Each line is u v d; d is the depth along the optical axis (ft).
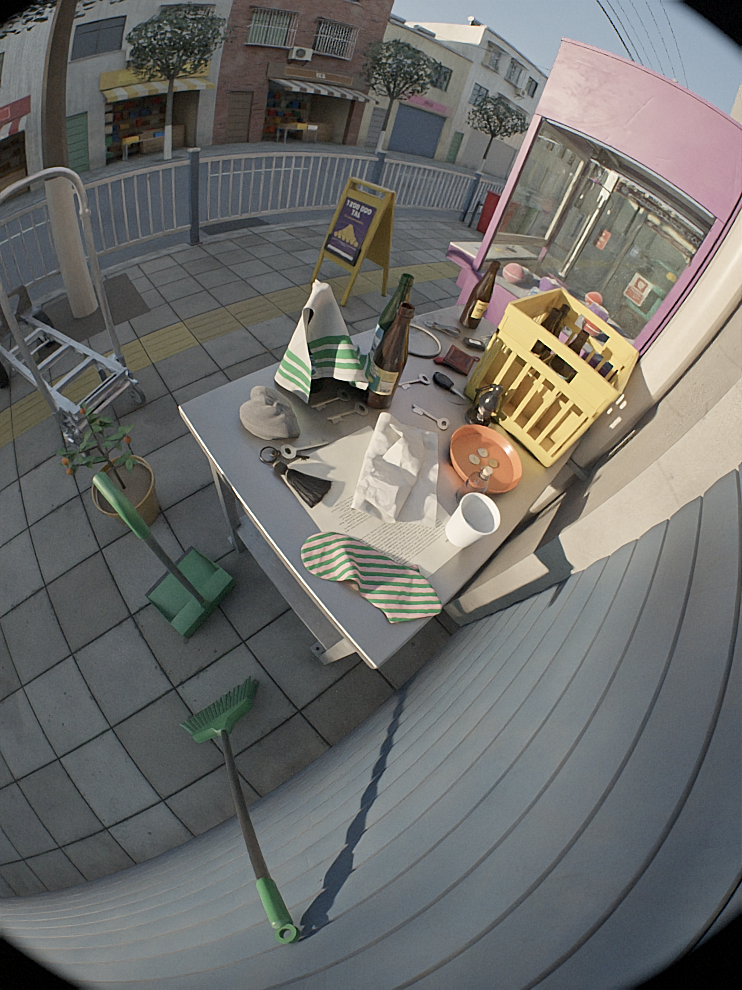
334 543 1.805
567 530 2.267
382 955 0.319
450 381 2.676
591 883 0.279
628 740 0.663
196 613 3.356
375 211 5.852
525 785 0.843
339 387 2.446
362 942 0.404
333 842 1.184
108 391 4.043
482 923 0.336
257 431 2.055
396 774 1.627
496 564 3.702
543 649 1.756
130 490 3.591
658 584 1.213
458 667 2.742
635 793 0.454
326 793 1.916
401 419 2.392
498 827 0.721
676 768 0.412
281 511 1.858
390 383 2.194
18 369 3.909
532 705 1.323
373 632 1.607
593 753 0.734
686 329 1.717
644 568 1.444
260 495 1.883
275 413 1.993
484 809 0.864
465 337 3.115
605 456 3.024
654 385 2.158
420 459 2.129
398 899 0.580
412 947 0.325
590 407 1.933
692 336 1.697
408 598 1.715
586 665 1.249
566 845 0.466
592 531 2.092
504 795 0.866
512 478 2.296
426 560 1.864
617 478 2.047
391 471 2.079
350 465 2.101
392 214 5.970
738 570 0.733
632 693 0.827
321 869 0.962
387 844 0.982
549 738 0.998
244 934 0.528
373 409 2.392
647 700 0.738
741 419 1.011
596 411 1.913
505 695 1.642
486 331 3.378
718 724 0.400
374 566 1.778
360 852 0.992
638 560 1.570
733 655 0.537
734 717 0.363
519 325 2.030
